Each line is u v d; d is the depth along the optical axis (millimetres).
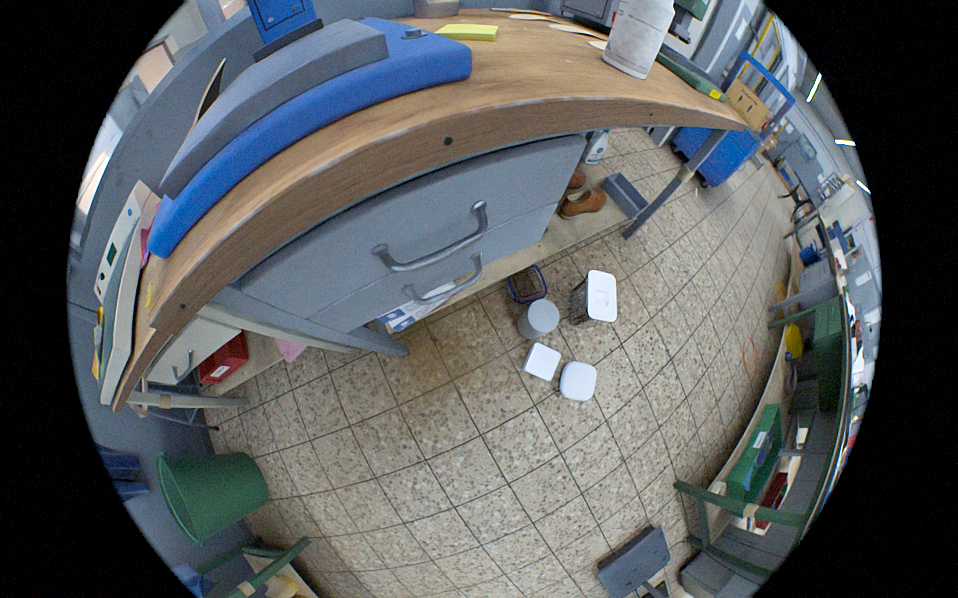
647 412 838
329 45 84
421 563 602
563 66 160
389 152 121
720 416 789
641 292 1026
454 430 831
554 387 888
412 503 718
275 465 707
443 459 790
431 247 304
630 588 395
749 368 866
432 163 146
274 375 857
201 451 552
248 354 685
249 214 96
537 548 638
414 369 903
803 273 672
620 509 682
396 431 820
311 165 105
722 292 1041
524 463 787
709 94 248
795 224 1633
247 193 101
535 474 770
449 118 119
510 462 789
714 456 708
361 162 117
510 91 130
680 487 636
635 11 95
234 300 175
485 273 811
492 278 805
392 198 199
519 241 431
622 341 948
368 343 547
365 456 777
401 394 870
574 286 1027
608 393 875
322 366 889
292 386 849
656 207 838
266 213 104
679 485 651
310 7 126
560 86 139
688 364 903
